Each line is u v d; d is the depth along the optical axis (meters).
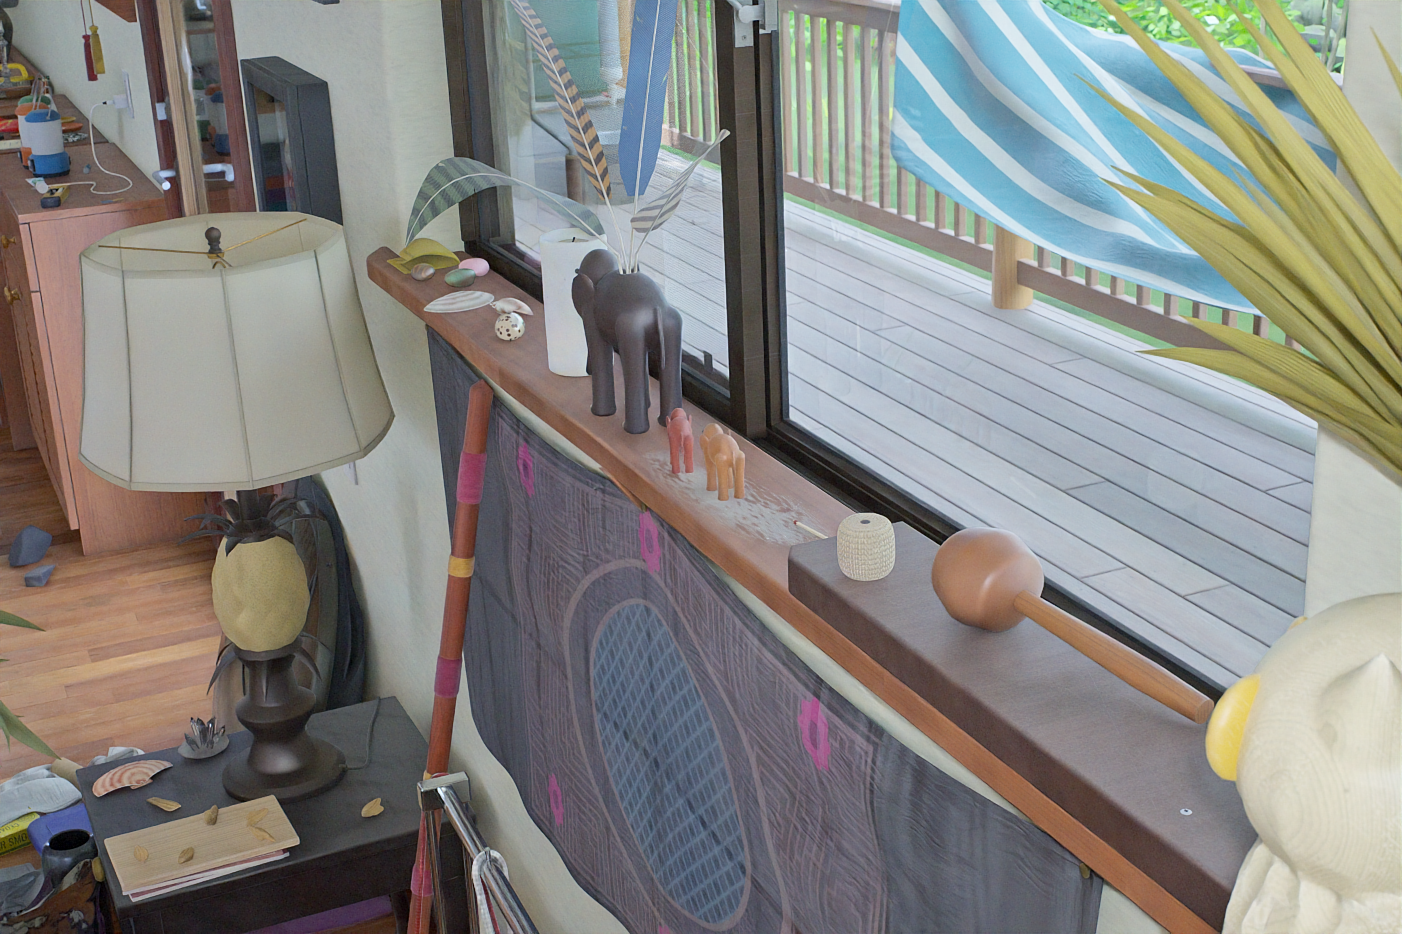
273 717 2.708
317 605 3.224
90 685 4.052
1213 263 0.880
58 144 4.824
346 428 2.504
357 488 3.178
